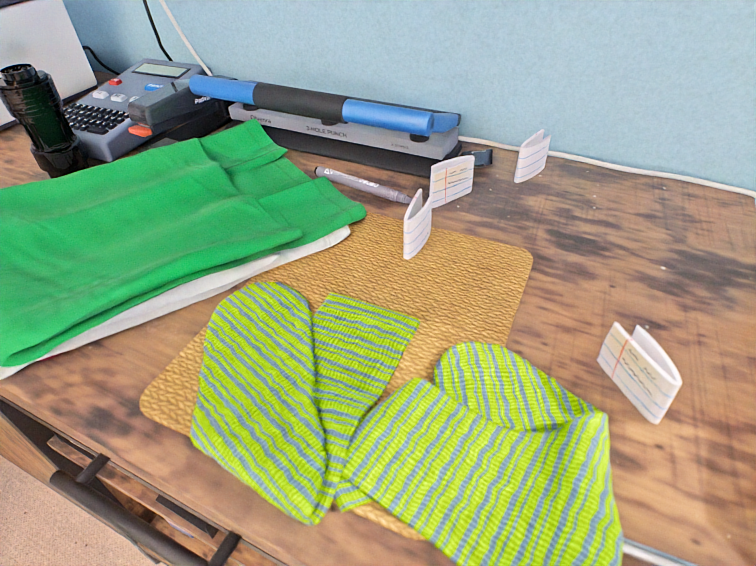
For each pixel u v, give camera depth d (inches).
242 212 17.00
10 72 17.95
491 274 15.13
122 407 12.10
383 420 10.93
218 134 21.30
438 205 18.19
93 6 28.67
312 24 22.98
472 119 22.29
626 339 11.36
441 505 9.80
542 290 14.70
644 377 11.07
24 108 18.20
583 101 19.65
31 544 37.36
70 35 25.67
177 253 15.14
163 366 13.02
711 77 17.23
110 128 21.26
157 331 13.97
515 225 17.19
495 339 13.17
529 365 12.45
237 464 10.31
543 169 19.99
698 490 10.12
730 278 14.82
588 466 9.64
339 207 17.50
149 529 12.81
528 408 11.54
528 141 18.72
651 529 9.59
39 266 15.09
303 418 11.01
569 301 14.32
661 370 10.62
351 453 10.48
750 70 16.61
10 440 28.54
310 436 10.63
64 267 15.06
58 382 12.74
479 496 9.92
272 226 16.52
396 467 10.32
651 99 18.51
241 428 10.90
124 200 17.29
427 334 13.39
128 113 21.01
